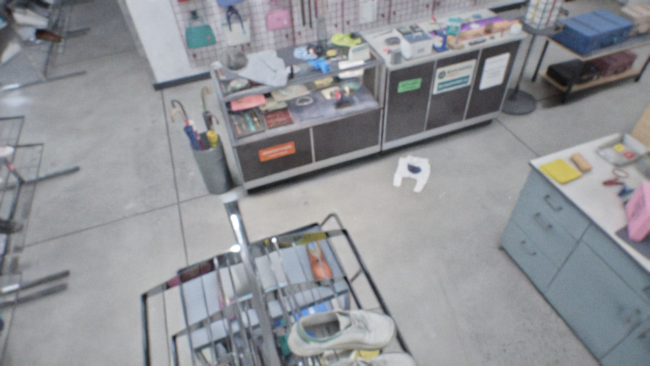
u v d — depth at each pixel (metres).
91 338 2.612
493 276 2.761
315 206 3.290
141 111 4.374
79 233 3.231
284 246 1.302
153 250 3.073
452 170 3.489
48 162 3.865
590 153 2.310
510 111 3.978
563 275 2.332
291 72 2.819
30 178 3.663
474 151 3.640
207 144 3.336
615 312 2.053
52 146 4.034
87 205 3.441
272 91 3.090
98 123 4.264
